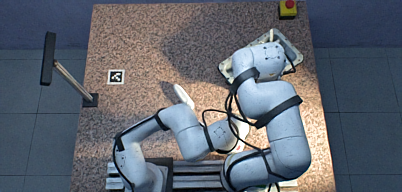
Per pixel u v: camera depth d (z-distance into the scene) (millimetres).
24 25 2011
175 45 1425
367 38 2173
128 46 1424
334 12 1890
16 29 2054
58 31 2079
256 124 698
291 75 1368
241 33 1444
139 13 1486
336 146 2043
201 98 1333
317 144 1261
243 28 1454
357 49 2290
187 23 1465
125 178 877
